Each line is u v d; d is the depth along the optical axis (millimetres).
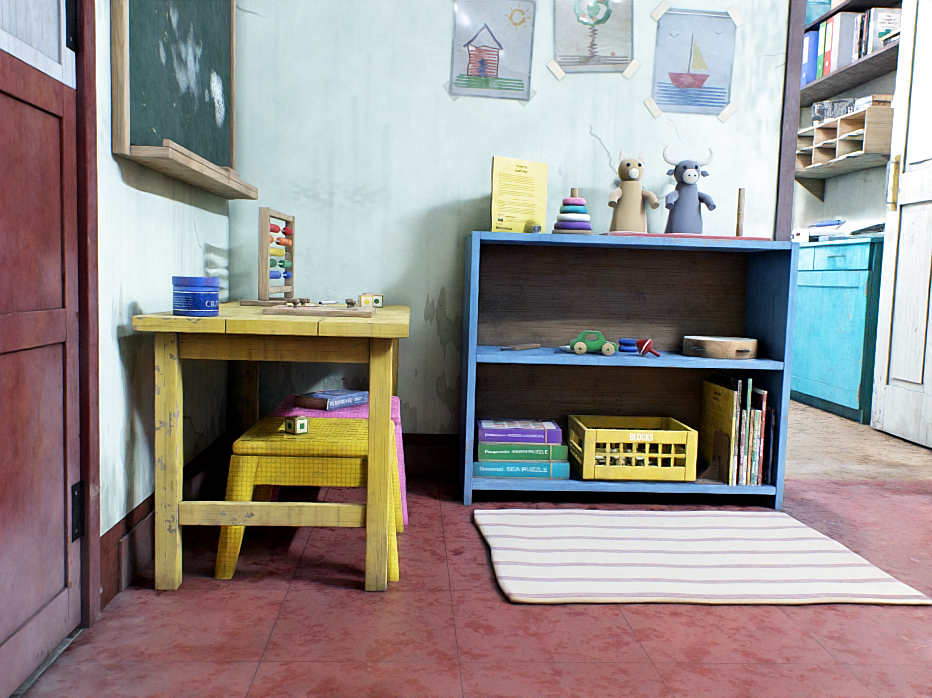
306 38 2385
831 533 2084
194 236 2043
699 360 2238
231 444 2468
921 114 3323
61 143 1286
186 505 1577
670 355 2349
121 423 1559
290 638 1393
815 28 5003
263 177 2412
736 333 2528
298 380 2470
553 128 2448
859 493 2498
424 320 2476
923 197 3283
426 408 2499
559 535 1975
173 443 1559
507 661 1334
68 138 1303
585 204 2473
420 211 2447
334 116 2409
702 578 1719
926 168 3289
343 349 1570
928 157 3265
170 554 1577
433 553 1838
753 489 2278
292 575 1680
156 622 1441
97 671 1263
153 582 1623
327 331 1528
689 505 2301
